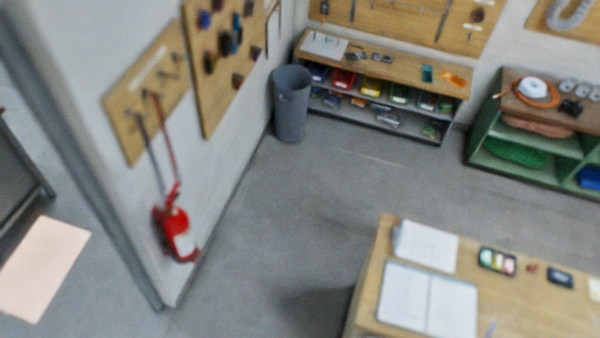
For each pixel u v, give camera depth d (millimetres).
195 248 2228
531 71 3205
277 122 3469
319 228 3145
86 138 1428
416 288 1929
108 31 1334
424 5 3060
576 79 3142
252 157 3469
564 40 2956
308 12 3398
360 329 1904
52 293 2742
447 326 1834
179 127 2019
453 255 2051
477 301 1924
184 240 2065
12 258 2867
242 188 3318
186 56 1883
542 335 1849
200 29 1852
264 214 3189
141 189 1833
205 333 2650
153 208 1986
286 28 3372
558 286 1992
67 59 1200
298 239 3080
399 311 1861
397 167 3535
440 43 3244
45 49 1135
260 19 2583
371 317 1852
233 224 3122
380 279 1960
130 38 1454
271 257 2983
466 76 3250
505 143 3507
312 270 2943
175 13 1690
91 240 2980
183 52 1807
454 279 1966
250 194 3288
